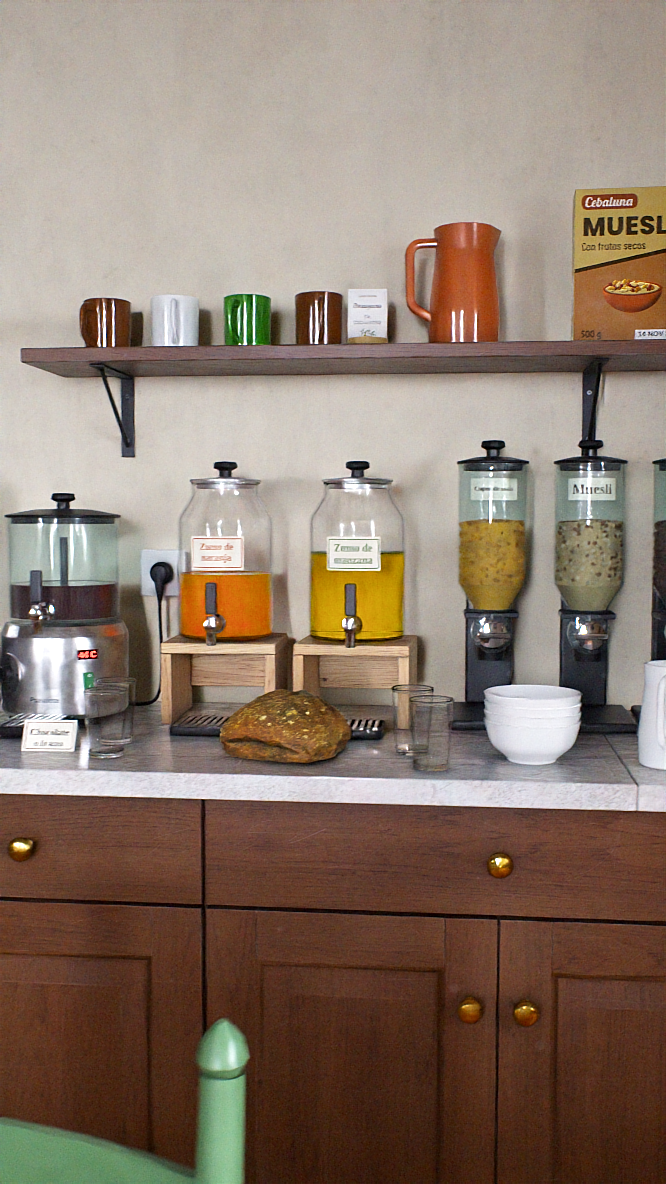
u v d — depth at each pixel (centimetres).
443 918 158.0
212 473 215.5
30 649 190.7
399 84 207.6
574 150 205.2
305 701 167.0
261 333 199.9
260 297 199.3
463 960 158.1
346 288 210.7
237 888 160.7
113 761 165.1
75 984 164.3
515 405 209.0
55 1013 164.9
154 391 215.6
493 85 205.9
